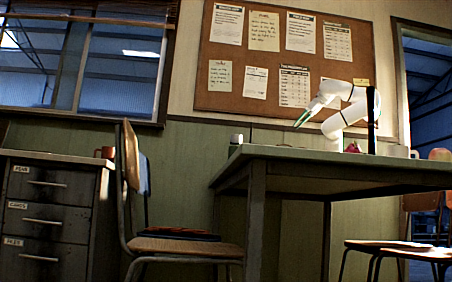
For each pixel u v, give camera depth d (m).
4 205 1.314
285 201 2.146
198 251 0.997
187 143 2.145
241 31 2.328
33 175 1.354
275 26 2.368
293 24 2.390
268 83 2.277
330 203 2.091
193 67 2.247
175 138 2.141
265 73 2.287
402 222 2.214
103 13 2.184
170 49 2.246
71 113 2.127
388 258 2.159
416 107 12.784
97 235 1.372
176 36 2.270
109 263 1.637
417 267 4.080
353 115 1.588
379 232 2.186
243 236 2.076
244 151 0.880
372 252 1.680
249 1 2.377
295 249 2.099
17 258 1.280
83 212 1.353
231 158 1.065
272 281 2.043
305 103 2.282
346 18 2.454
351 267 2.118
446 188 1.080
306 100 2.287
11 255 1.278
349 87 1.682
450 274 3.443
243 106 2.224
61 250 1.312
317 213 2.160
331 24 2.432
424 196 1.789
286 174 0.923
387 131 2.335
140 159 1.700
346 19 2.459
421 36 2.608
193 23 2.309
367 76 2.386
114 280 1.784
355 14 2.494
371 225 2.189
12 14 2.102
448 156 1.077
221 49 2.283
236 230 2.078
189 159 2.127
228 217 2.087
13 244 1.287
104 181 1.439
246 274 0.855
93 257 1.324
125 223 2.004
